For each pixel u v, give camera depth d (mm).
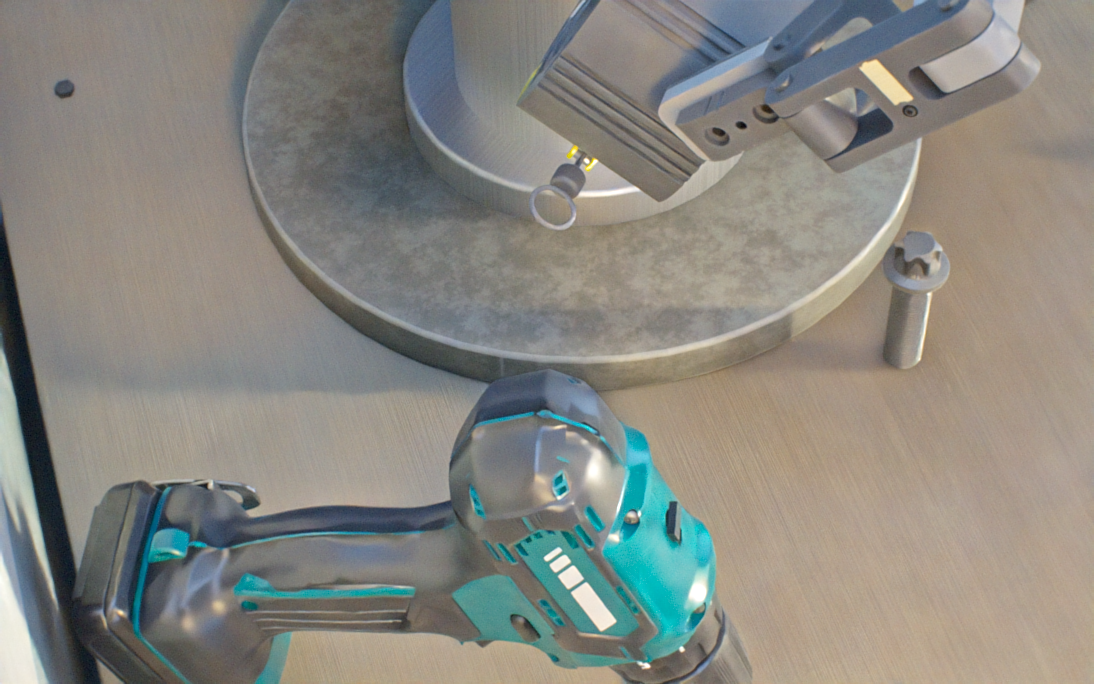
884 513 885
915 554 872
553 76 566
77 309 960
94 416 924
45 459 1043
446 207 962
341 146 986
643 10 552
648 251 944
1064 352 933
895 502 888
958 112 488
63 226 990
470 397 926
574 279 935
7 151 1020
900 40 479
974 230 976
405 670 846
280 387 931
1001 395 920
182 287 966
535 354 911
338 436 915
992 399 919
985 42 472
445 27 1002
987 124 1016
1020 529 878
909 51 479
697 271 936
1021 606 856
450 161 957
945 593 861
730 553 875
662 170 576
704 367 924
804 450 905
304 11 1041
